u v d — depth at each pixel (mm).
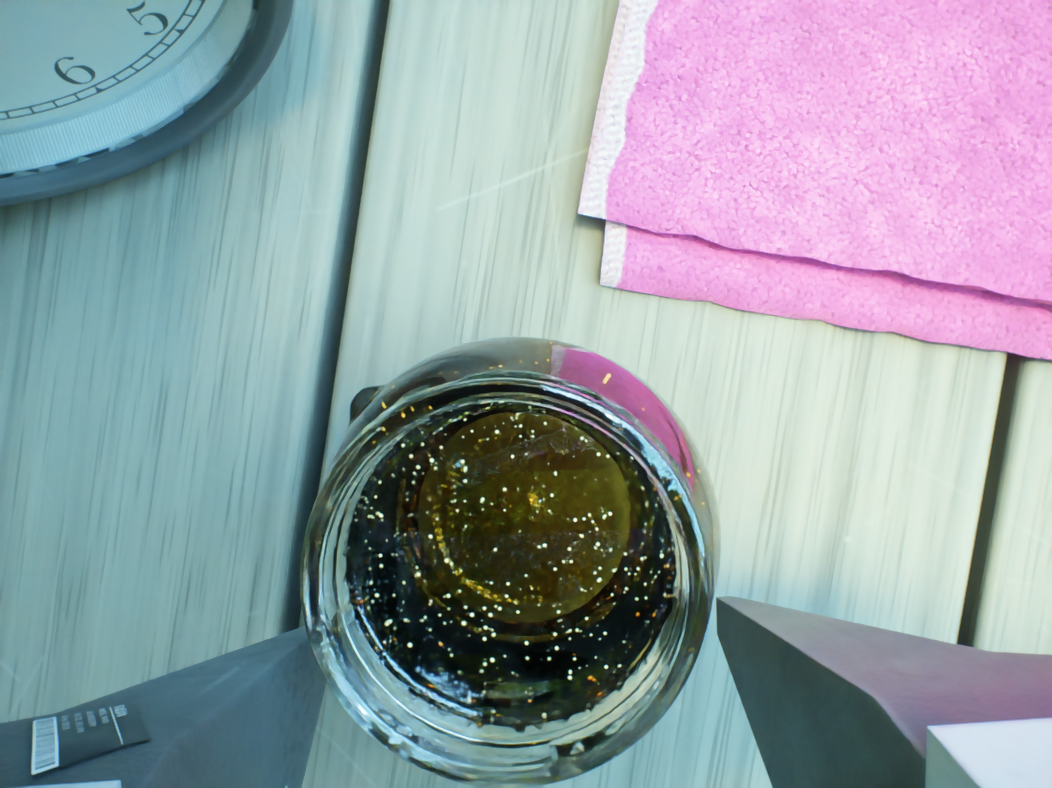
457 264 161
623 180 149
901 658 79
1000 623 158
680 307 159
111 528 166
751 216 148
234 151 163
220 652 165
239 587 165
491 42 160
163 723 72
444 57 160
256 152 162
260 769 87
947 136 145
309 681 108
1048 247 143
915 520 158
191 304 164
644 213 149
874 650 82
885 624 159
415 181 161
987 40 144
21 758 66
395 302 162
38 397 166
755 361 159
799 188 148
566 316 160
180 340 164
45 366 166
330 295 165
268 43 135
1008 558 158
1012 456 158
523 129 160
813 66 147
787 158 148
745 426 159
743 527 160
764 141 148
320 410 170
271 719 91
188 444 165
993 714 63
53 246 165
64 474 166
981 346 153
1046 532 157
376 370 163
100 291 165
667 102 149
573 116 159
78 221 164
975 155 145
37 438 166
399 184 161
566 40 159
